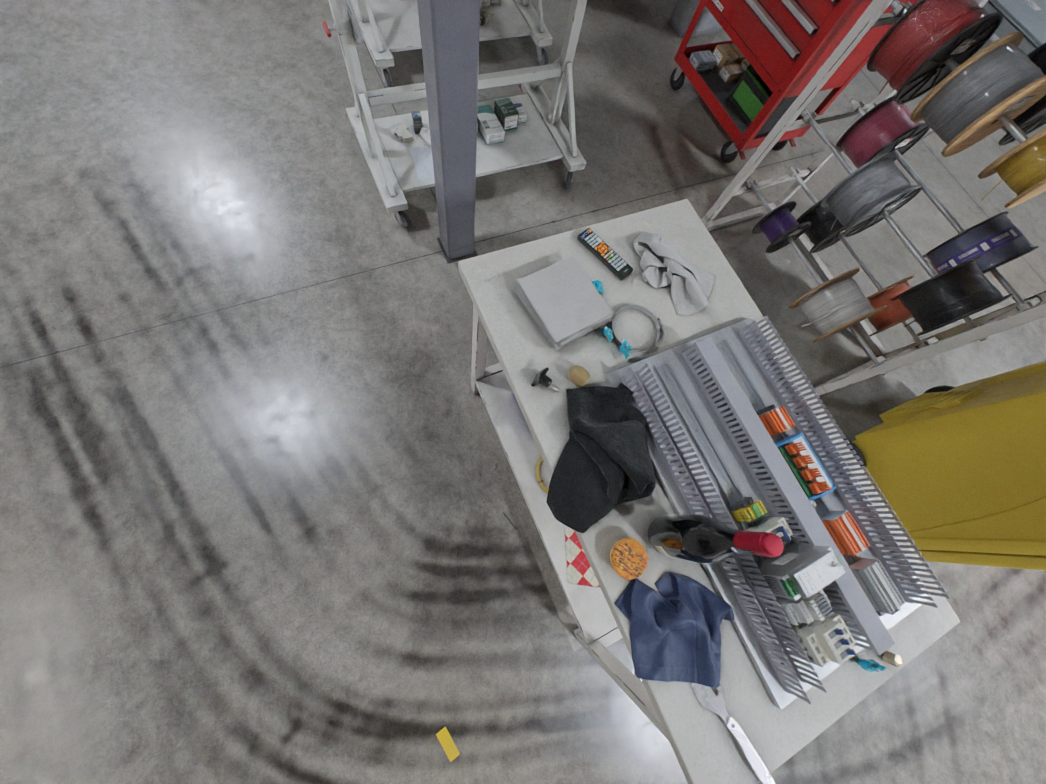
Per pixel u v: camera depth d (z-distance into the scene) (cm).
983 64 116.2
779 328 214.0
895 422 167.1
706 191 238.6
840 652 69.4
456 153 141.0
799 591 67.9
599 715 145.1
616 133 242.9
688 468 82.3
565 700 145.0
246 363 166.2
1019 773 160.4
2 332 155.9
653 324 95.1
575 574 140.2
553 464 80.7
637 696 95.0
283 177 197.6
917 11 123.2
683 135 251.4
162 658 131.7
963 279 138.5
